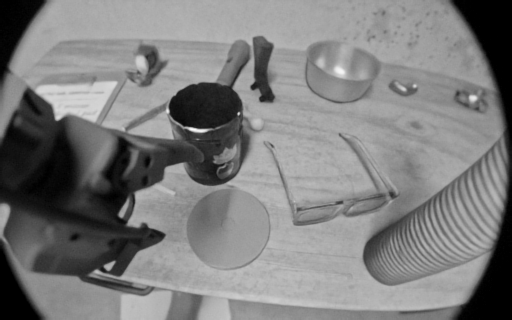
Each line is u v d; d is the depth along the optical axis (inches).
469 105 18.00
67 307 35.38
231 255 9.78
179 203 11.87
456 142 15.47
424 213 6.86
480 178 4.82
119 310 36.26
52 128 3.19
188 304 37.34
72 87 17.31
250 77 18.83
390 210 12.04
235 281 9.76
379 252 9.10
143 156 3.76
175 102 10.48
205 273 9.91
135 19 21.06
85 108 15.79
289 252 10.60
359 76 18.51
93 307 36.05
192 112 11.90
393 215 11.86
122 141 3.72
